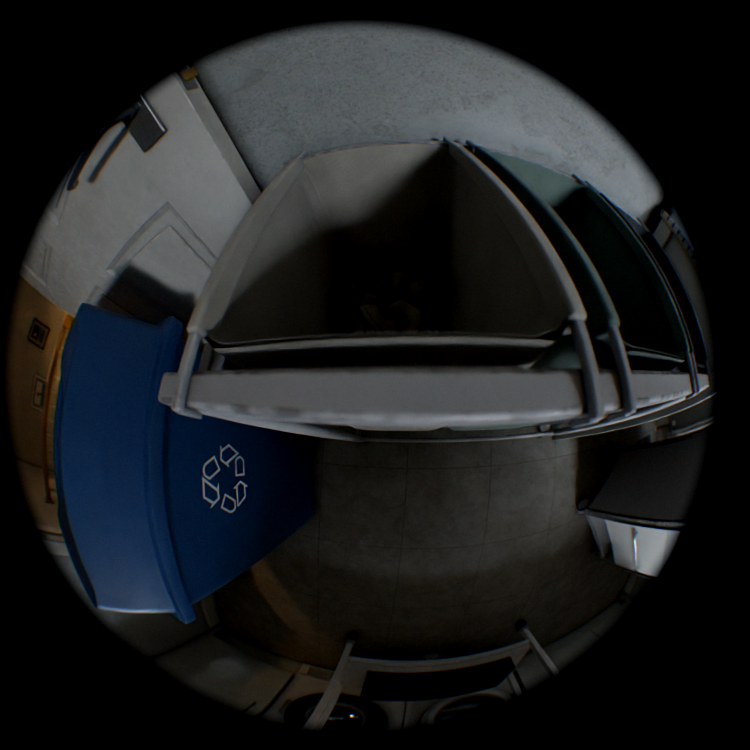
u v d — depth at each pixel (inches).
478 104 3.81
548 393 2.68
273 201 6.21
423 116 5.81
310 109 5.59
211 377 3.93
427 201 10.22
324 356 4.23
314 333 11.83
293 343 3.81
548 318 3.67
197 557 8.47
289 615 23.82
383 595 23.91
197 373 4.09
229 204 7.07
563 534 20.18
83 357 4.54
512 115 3.52
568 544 18.93
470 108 4.32
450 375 3.09
